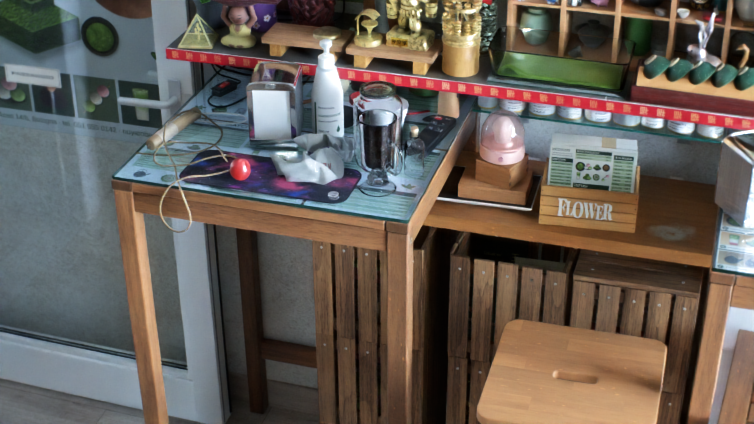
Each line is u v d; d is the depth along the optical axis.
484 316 2.737
